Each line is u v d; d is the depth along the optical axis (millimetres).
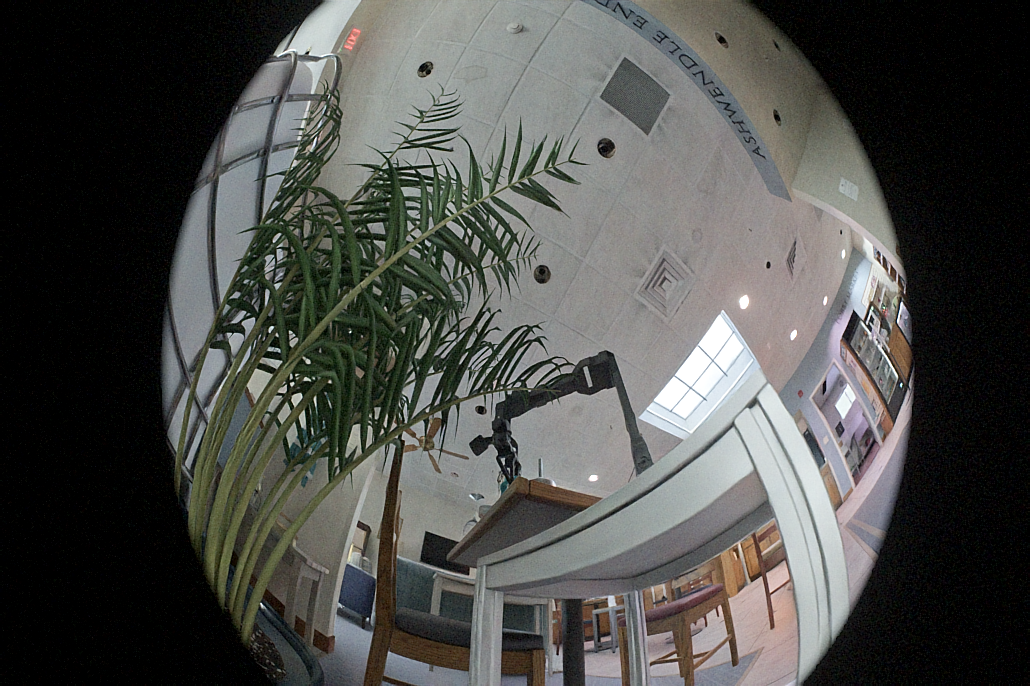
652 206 1813
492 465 3981
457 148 1551
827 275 1671
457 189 362
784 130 680
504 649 356
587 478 4239
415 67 1004
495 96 1306
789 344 2543
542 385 560
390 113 1237
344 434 204
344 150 1316
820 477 54
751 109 751
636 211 1856
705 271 2105
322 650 306
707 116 1181
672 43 694
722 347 3287
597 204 1850
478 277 611
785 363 2773
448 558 825
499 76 1194
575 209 1885
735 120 1011
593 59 1073
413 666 811
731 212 1694
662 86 1124
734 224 1757
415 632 294
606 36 897
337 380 166
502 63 1116
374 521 3735
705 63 662
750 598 1301
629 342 2634
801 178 843
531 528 539
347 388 200
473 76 1171
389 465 4237
